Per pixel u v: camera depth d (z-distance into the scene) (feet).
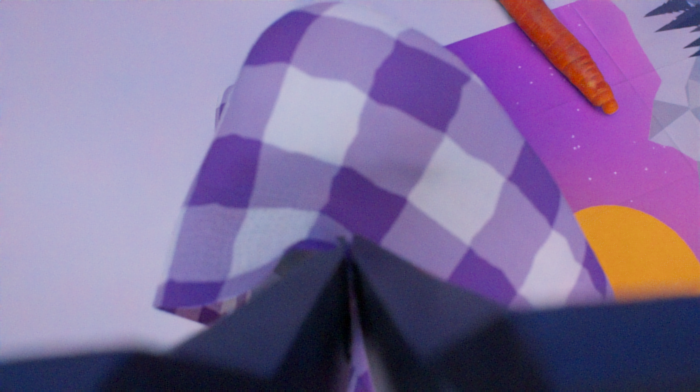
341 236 0.316
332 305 0.228
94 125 0.999
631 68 1.044
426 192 0.326
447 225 0.330
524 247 0.343
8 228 0.913
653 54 1.058
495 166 0.328
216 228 0.327
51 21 1.105
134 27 1.097
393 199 0.332
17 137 0.989
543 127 0.989
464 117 0.322
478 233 0.330
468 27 1.092
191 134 0.989
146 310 0.853
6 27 1.099
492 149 0.328
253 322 0.178
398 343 0.168
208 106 1.015
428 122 0.316
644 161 0.958
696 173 0.947
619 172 0.949
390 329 0.180
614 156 0.963
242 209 0.331
